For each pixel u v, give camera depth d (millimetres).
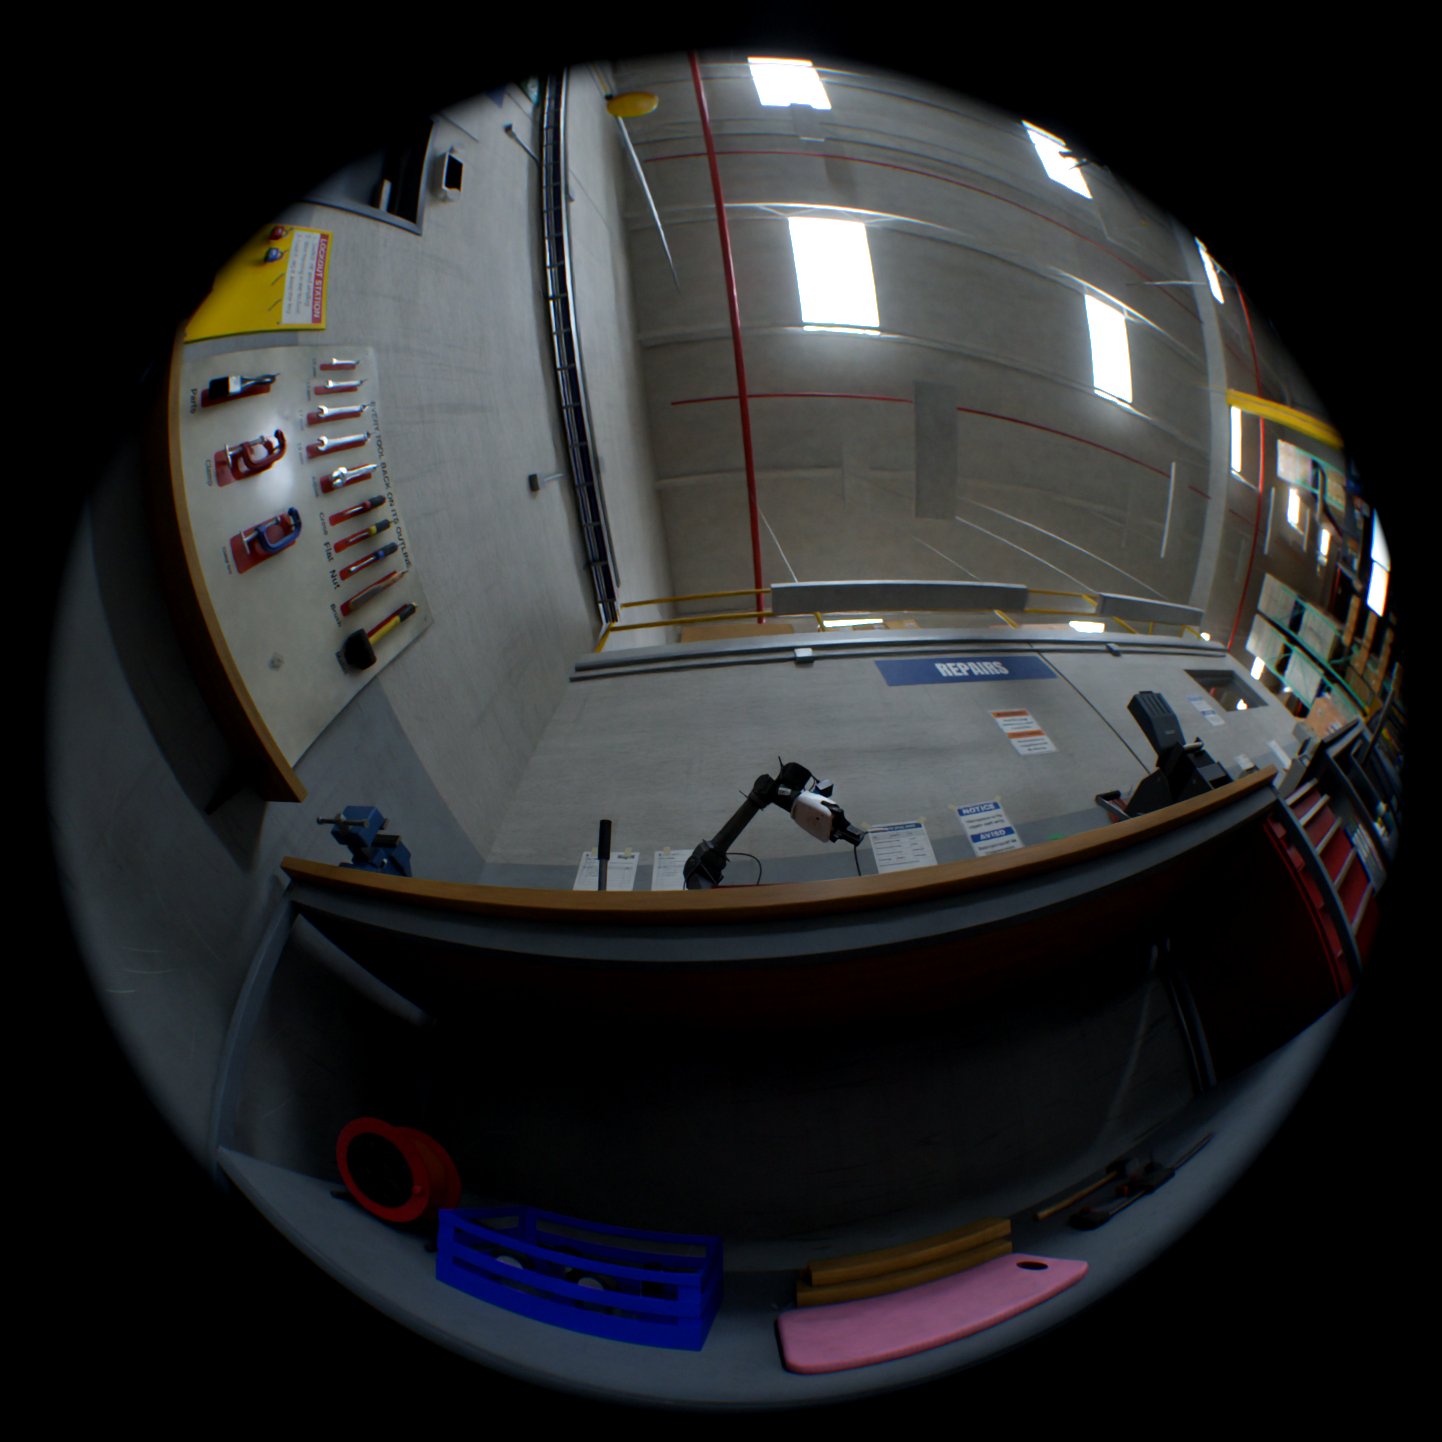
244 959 402
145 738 243
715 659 2613
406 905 545
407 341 783
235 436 315
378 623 983
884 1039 857
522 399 1739
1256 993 333
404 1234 210
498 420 1549
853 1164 646
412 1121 504
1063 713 1894
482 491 1525
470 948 505
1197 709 1744
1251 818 427
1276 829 442
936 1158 605
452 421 1204
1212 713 1684
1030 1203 390
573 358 2070
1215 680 2128
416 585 1151
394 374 797
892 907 508
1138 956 848
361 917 517
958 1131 650
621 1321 141
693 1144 736
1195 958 661
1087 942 750
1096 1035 716
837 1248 450
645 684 2460
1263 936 388
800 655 2469
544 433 2078
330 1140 366
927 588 1682
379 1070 667
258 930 470
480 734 1585
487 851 1541
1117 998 775
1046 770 1600
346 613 845
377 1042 710
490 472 1566
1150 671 2151
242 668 507
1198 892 676
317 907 521
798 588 1709
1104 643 2483
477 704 1574
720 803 1688
